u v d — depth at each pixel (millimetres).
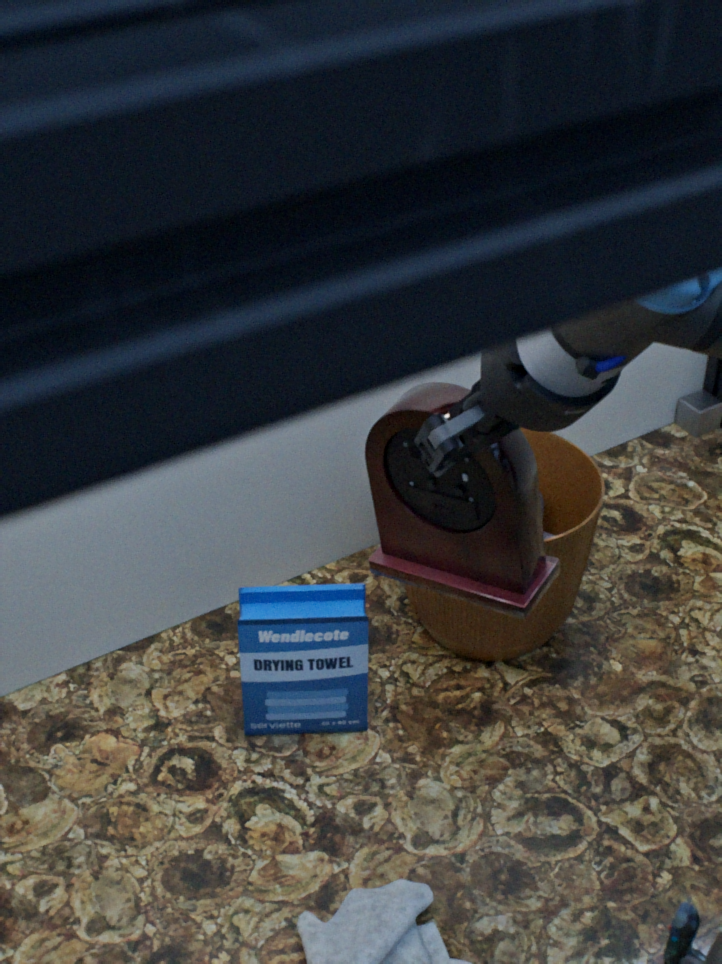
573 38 138
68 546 1205
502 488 932
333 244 146
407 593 1308
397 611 1348
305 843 1118
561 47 138
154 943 1039
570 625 1333
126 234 121
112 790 1162
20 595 1202
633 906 1069
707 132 170
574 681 1270
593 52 141
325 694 1183
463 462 943
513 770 1182
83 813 1141
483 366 836
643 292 165
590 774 1179
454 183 151
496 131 139
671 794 1161
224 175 123
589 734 1217
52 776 1173
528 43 135
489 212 152
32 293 129
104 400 129
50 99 112
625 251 159
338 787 1166
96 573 1238
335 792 1162
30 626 1227
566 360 767
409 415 939
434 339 149
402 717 1233
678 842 1120
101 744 1204
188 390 134
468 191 153
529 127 141
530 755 1196
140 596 1283
